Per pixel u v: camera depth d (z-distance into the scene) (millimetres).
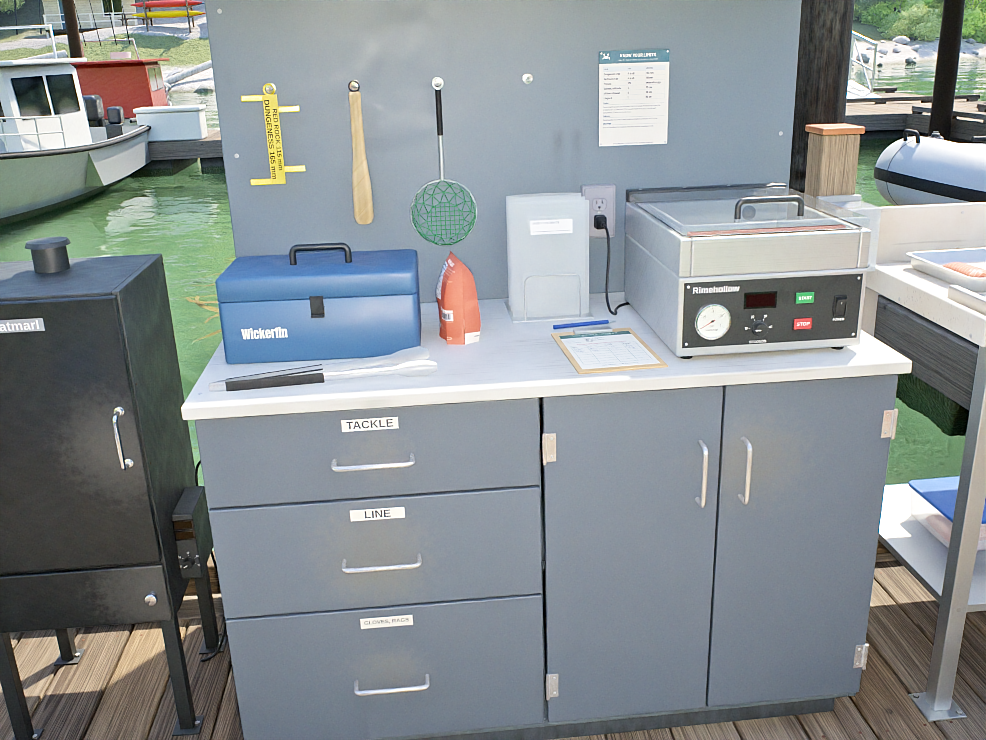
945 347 4610
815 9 5017
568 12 2008
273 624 1769
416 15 1979
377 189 2092
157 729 2080
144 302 1891
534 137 2089
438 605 1792
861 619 1906
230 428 1630
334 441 1658
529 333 1938
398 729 1879
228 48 1963
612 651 1869
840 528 1827
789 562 1841
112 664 2308
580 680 1884
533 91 2056
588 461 1722
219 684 2225
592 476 1733
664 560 1810
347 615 1779
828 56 5071
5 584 1887
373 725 1870
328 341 1797
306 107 2019
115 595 1920
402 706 1862
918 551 2169
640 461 1733
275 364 1798
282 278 1752
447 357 1806
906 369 1709
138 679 2251
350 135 2047
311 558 1731
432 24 1988
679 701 1928
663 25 2037
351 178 2078
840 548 1843
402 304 1782
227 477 1660
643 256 1923
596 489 1743
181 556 2022
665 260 1756
